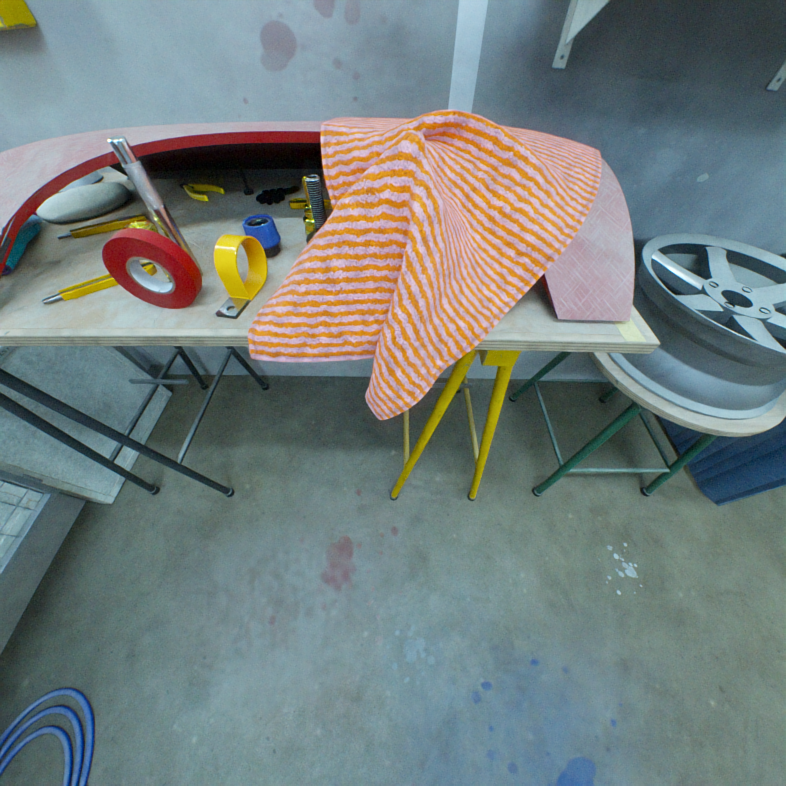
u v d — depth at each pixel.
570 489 0.992
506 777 0.610
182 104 0.545
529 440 1.101
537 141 0.340
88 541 0.878
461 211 0.311
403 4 0.443
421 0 0.439
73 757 0.612
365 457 1.055
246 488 0.985
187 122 0.569
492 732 0.653
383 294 0.297
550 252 0.301
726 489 0.891
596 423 1.147
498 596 0.813
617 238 0.312
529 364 1.192
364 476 1.014
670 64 0.485
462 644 0.750
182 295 0.320
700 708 0.669
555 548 0.885
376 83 0.523
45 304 0.341
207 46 0.481
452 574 0.844
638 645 0.745
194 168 0.576
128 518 0.921
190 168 0.576
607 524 0.925
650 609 0.791
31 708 0.647
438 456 1.060
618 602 0.802
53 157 0.325
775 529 0.911
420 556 0.871
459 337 0.304
